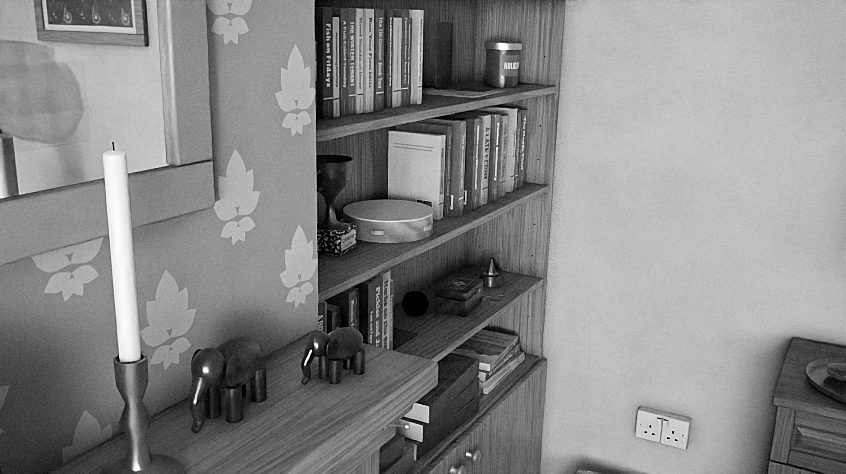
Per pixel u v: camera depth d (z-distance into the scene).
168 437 0.946
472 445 2.045
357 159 1.894
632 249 2.306
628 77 2.205
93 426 0.921
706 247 2.202
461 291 2.071
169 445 0.929
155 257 0.964
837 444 1.758
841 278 2.053
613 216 2.312
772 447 1.828
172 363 1.016
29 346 0.833
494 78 2.162
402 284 2.175
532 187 2.288
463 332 1.977
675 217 2.226
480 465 2.114
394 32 1.616
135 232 0.932
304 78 1.160
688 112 2.148
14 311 0.812
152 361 0.985
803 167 2.040
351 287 1.624
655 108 2.188
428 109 1.645
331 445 0.947
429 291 2.261
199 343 1.053
